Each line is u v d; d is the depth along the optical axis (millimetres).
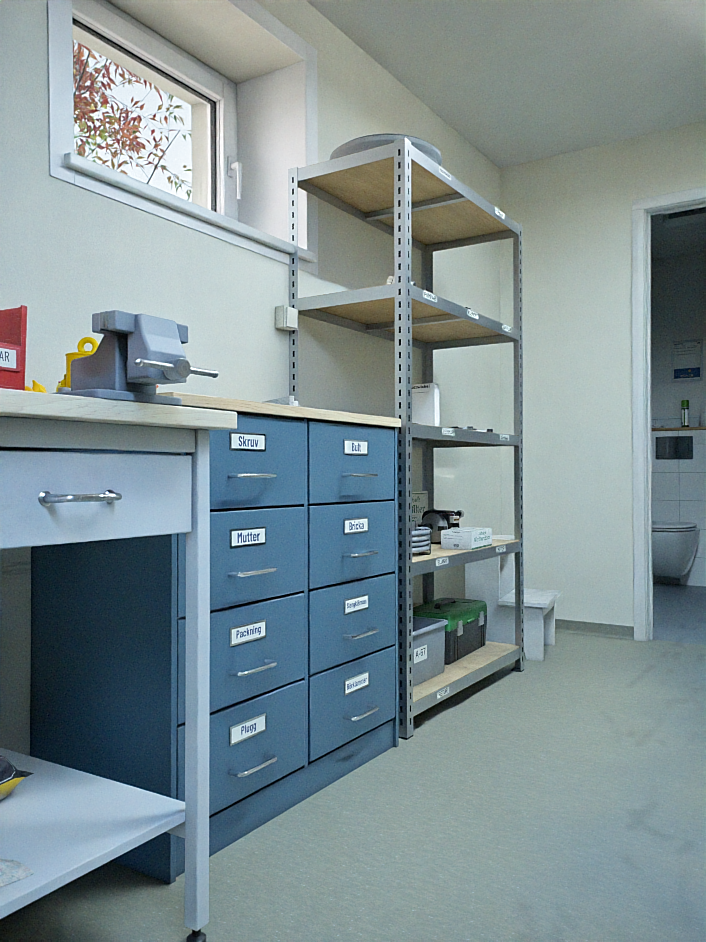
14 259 1748
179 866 1562
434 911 1432
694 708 2660
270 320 2506
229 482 1675
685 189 3647
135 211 2041
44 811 1346
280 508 1825
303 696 1894
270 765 1787
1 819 1318
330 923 1395
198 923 1324
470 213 2996
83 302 1901
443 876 1554
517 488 3181
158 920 1409
